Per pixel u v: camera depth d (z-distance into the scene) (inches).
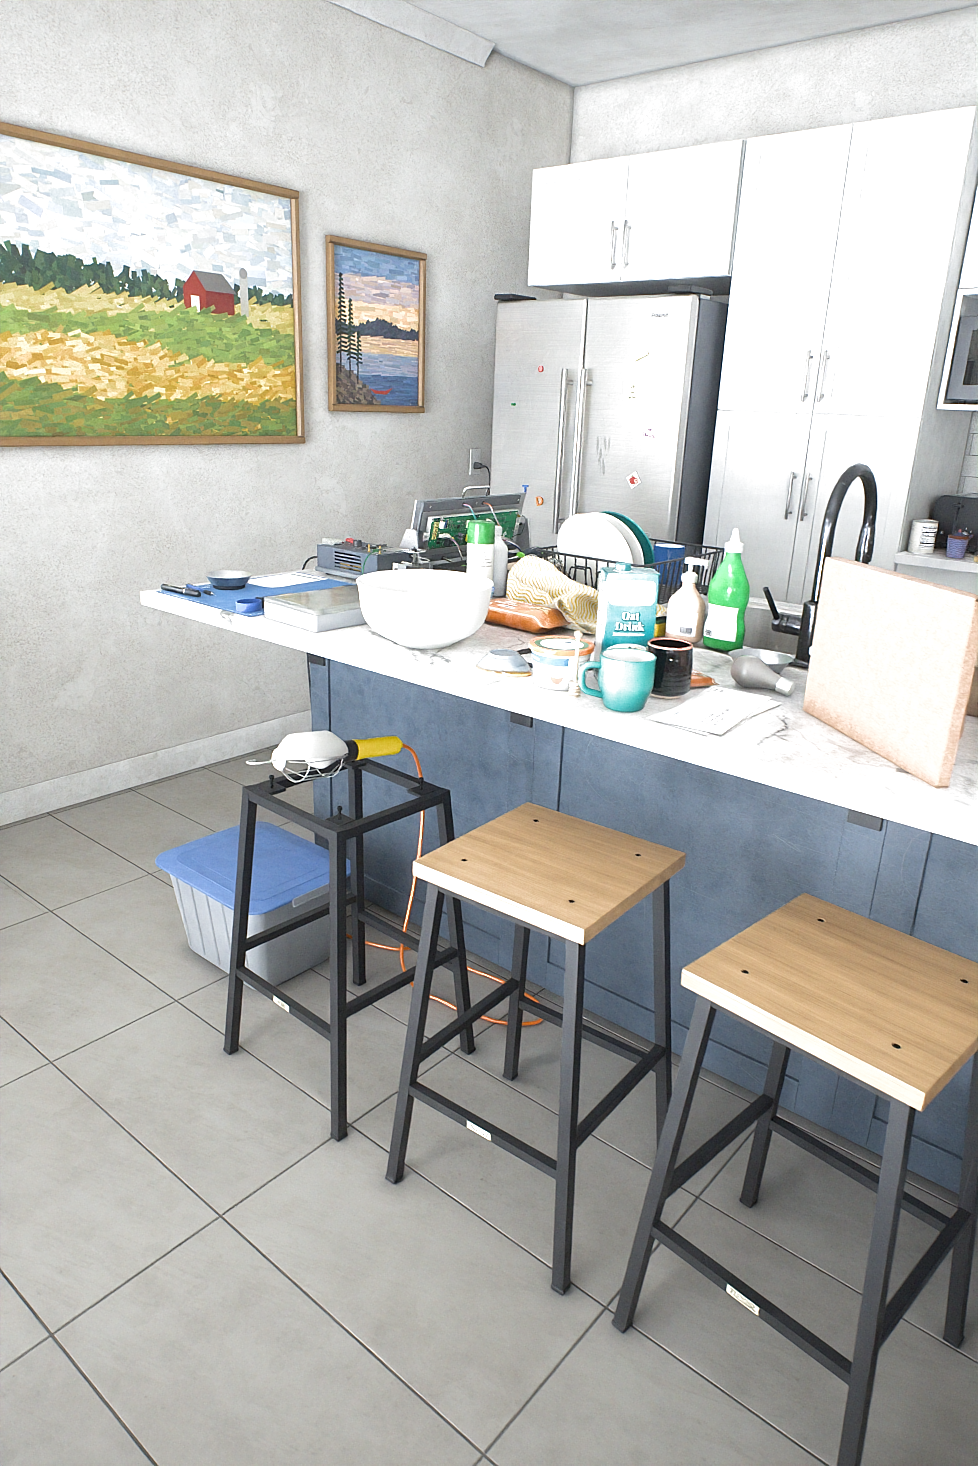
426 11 141.37
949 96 136.65
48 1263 62.39
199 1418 53.36
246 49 124.25
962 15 133.49
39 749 125.53
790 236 132.84
